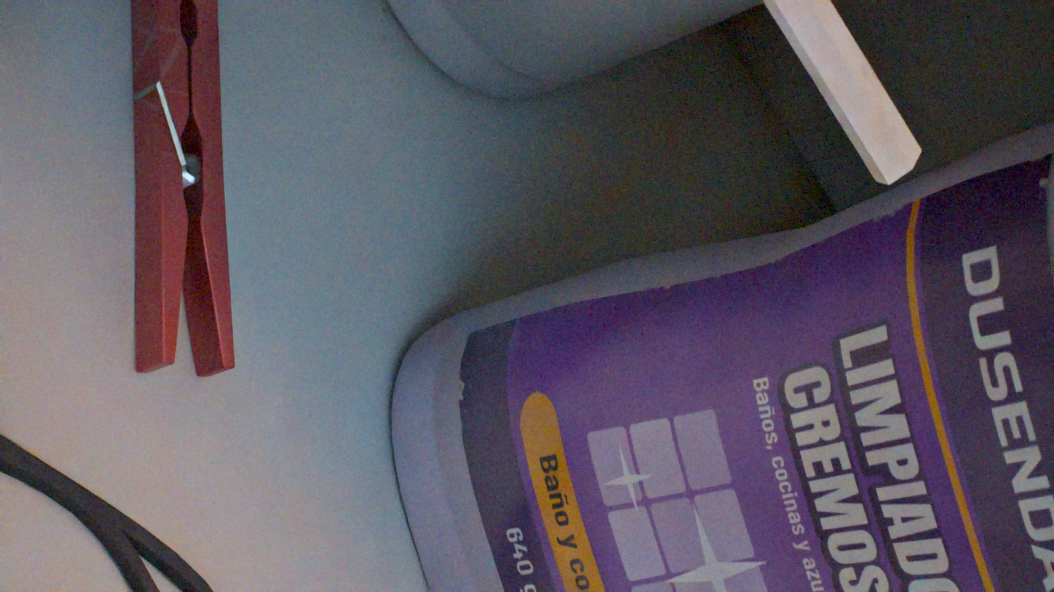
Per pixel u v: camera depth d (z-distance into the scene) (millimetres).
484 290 427
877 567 321
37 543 348
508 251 433
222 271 371
